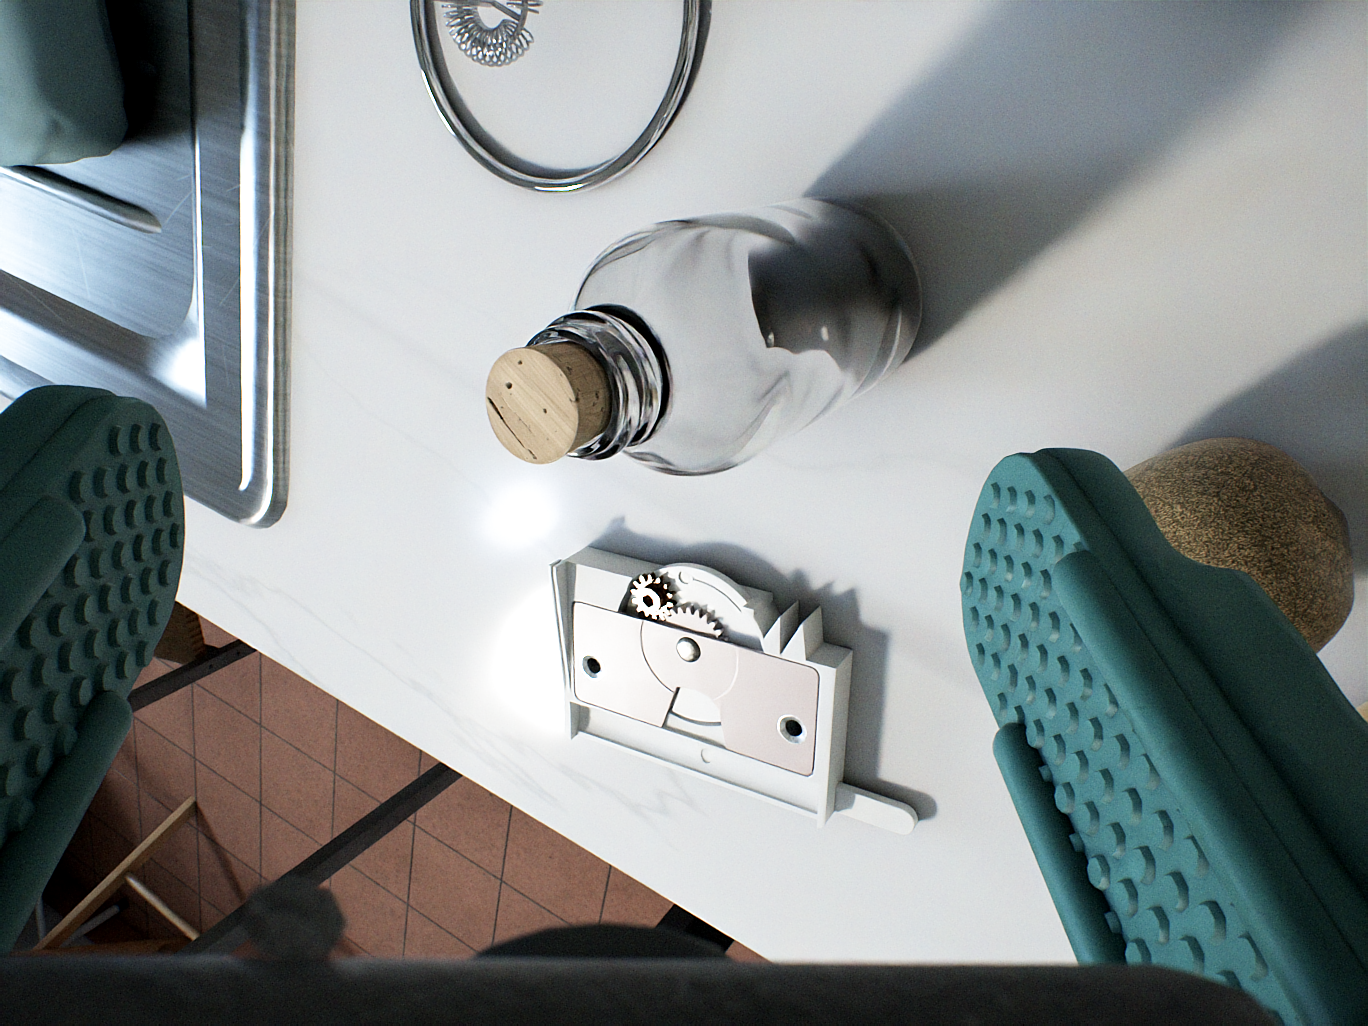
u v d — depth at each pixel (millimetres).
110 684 101
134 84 308
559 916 1760
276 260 290
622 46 222
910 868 250
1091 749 95
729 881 281
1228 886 70
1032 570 110
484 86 242
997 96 188
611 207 235
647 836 291
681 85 215
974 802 236
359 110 263
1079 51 180
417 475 293
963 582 127
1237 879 69
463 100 246
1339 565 156
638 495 256
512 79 238
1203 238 179
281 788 2069
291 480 321
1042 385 200
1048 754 102
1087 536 99
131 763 2348
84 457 95
